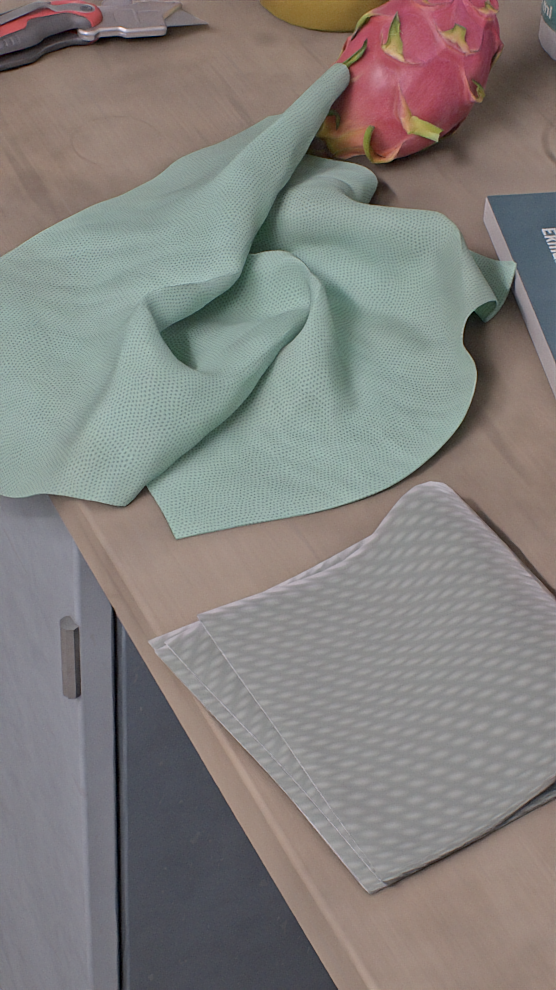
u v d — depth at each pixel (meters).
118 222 1.056
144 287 1.015
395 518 0.896
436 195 1.111
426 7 1.086
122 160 1.122
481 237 1.086
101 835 1.151
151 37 1.212
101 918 1.203
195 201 1.039
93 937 1.212
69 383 0.980
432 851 0.801
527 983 0.765
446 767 0.824
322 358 0.976
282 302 1.022
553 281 1.037
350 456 0.962
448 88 1.091
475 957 0.773
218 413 0.952
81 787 1.119
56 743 1.141
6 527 1.108
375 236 1.029
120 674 1.069
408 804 0.815
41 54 1.186
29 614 1.114
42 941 1.336
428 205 1.104
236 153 1.076
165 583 0.902
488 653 0.845
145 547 0.917
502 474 0.960
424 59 1.083
